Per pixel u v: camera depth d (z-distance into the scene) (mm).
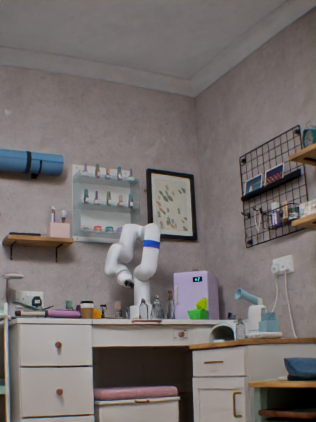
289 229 2689
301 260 2606
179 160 3402
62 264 2987
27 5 2552
